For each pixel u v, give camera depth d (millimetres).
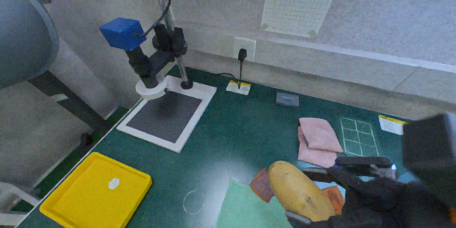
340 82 598
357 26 451
